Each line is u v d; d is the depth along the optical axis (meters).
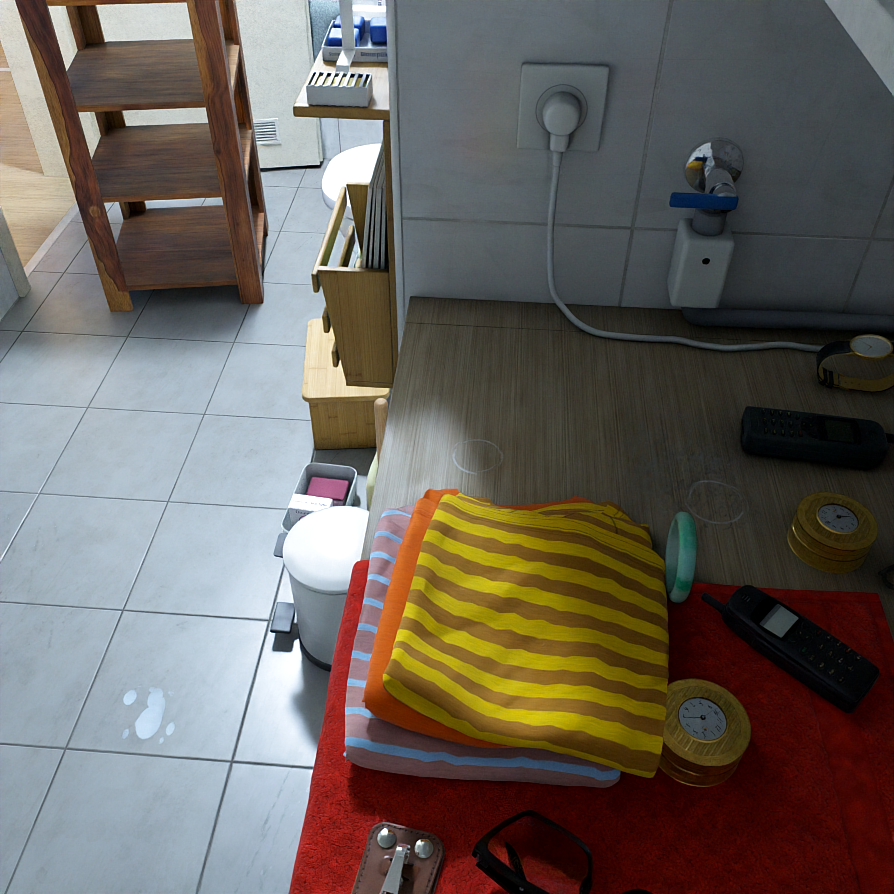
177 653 1.730
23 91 2.958
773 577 0.740
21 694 1.663
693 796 0.598
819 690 0.649
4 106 3.602
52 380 2.335
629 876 0.561
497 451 0.848
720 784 0.604
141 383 2.328
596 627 0.644
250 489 2.052
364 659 0.647
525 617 0.654
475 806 0.593
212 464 2.110
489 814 0.589
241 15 2.829
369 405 2.058
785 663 0.661
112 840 1.468
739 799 0.597
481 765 0.596
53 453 2.135
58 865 1.438
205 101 2.179
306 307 2.584
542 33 0.828
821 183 0.907
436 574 0.674
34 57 2.066
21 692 1.666
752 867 0.565
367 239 1.038
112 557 1.903
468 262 1.004
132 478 2.075
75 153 2.232
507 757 0.597
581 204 0.944
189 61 2.368
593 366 0.944
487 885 0.556
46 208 2.997
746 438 0.832
